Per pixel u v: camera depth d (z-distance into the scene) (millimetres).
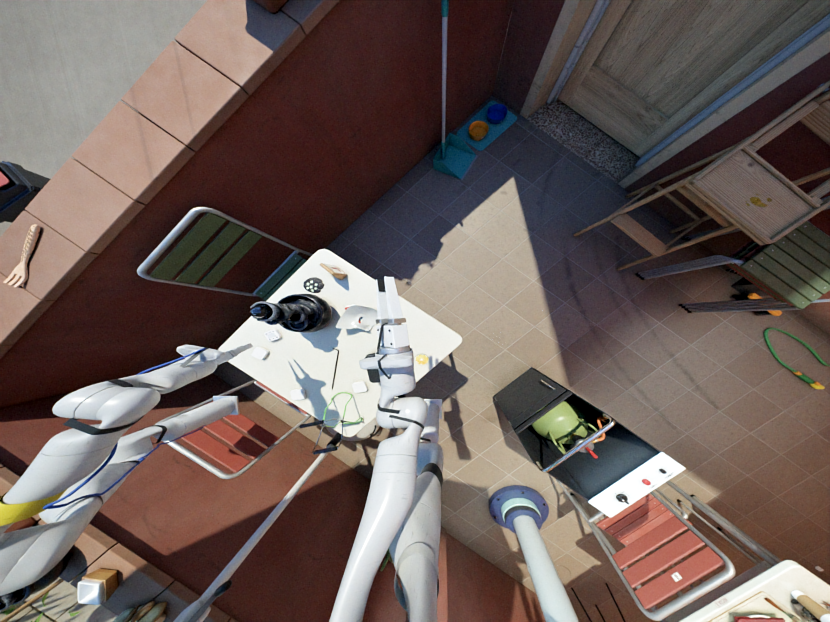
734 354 1505
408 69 928
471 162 1476
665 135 1247
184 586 820
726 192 729
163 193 717
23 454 866
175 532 925
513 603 1551
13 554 299
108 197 674
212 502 1072
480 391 1612
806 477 1555
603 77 1194
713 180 728
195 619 560
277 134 799
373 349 857
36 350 844
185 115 642
